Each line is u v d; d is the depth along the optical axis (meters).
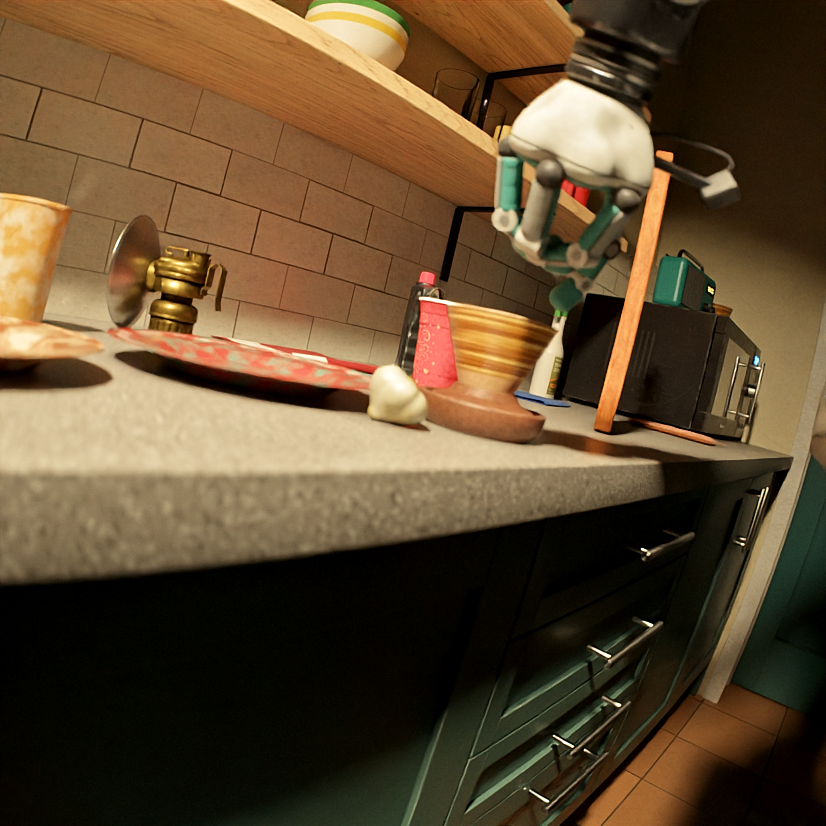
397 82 0.659
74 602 0.212
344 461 0.265
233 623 0.276
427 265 1.164
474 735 0.516
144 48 0.604
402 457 0.304
